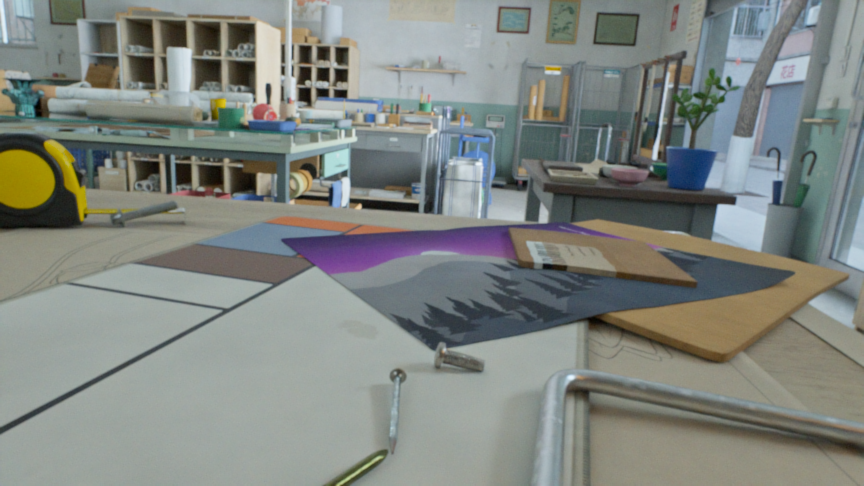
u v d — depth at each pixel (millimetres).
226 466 152
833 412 211
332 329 251
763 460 177
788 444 187
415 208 5500
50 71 8508
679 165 1477
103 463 150
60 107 2882
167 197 587
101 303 265
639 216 1505
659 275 353
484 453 165
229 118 2216
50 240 388
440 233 450
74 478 143
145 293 283
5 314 245
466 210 4771
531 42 7709
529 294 304
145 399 183
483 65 7844
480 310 284
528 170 1941
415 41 7863
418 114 5278
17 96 2478
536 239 422
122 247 381
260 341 234
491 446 169
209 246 382
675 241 492
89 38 8078
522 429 179
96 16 8240
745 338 268
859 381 240
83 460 151
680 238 507
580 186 1457
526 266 355
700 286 353
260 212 535
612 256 389
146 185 5044
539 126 7957
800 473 171
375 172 5438
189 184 5182
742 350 264
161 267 328
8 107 2742
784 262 446
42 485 140
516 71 7818
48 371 197
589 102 7813
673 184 1504
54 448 155
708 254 446
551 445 156
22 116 2267
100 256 357
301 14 7934
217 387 194
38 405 176
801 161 3687
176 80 2785
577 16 7552
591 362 243
